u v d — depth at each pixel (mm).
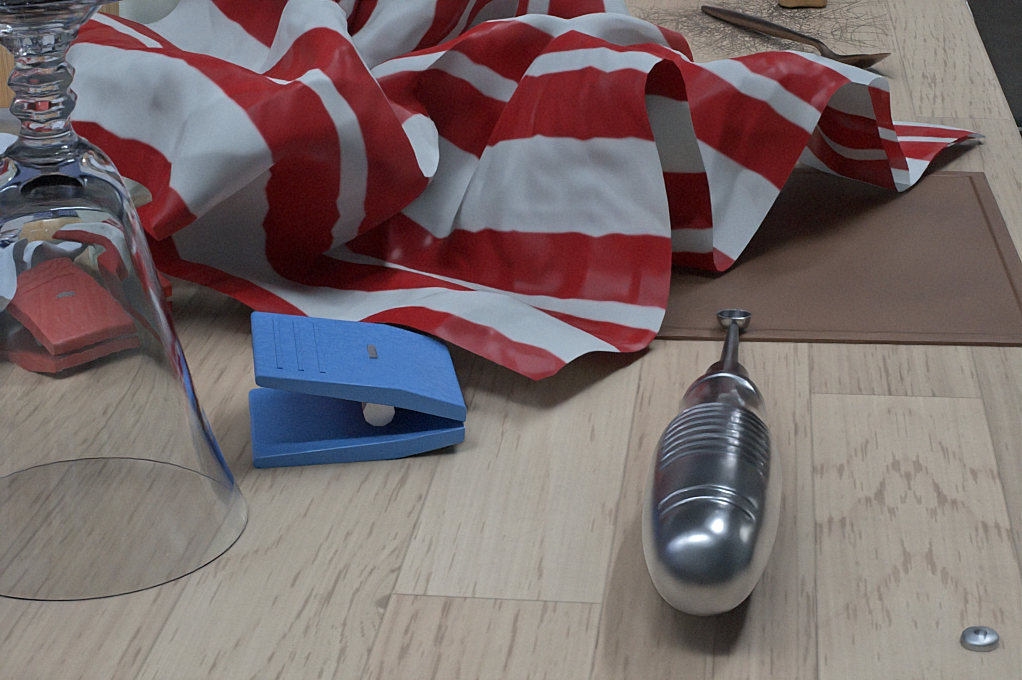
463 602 421
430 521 455
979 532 445
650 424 502
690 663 396
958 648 399
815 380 526
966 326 556
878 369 532
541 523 453
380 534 450
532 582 428
